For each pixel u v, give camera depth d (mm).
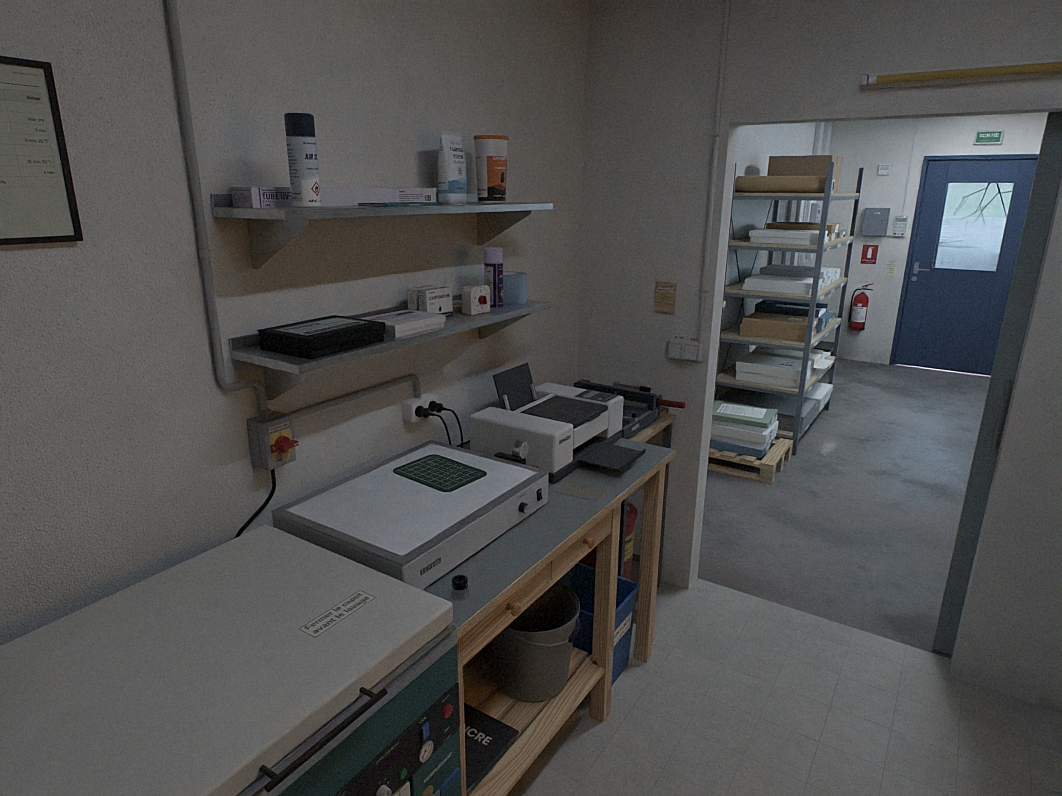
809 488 4255
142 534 1550
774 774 2169
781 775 2166
